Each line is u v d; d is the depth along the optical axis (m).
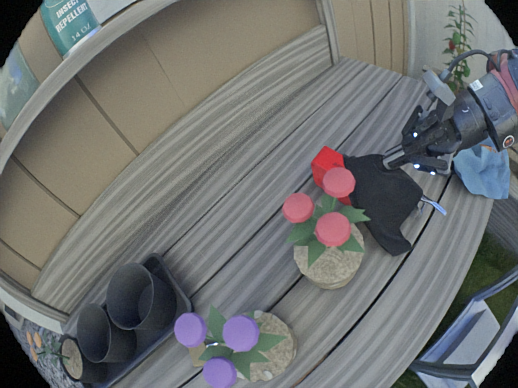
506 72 0.162
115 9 0.282
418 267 0.326
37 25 0.181
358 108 0.552
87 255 0.439
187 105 0.515
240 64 0.549
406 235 0.361
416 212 0.376
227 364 0.175
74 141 0.370
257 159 0.547
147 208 0.508
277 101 0.618
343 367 0.280
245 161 0.554
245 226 0.460
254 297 0.380
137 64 0.389
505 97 0.173
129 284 0.403
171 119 0.506
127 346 0.340
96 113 0.380
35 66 0.234
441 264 0.313
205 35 0.450
